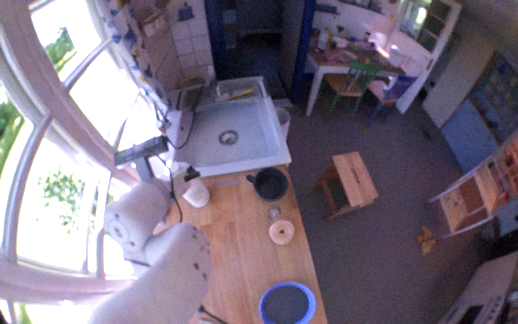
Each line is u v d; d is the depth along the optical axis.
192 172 0.399
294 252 0.526
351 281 1.070
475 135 1.349
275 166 0.706
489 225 0.891
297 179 1.586
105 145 0.399
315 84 1.635
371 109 2.200
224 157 0.907
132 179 0.536
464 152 1.612
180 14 0.930
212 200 0.618
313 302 0.411
